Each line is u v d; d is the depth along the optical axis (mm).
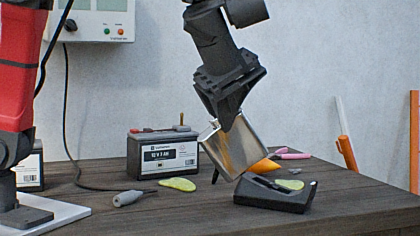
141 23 1437
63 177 1254
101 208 1049
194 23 848
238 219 1007
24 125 931
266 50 1588
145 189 1159
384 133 1797
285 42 1608
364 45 1717
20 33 892
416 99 1785
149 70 1463
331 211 1065
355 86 1726
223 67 890
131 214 1020
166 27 1465
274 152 1498
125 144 1467
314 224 1018
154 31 1454
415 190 1760
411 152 1773
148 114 1480
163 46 1469
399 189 1225
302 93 1655
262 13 841
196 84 933
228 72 896
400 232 1143
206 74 916
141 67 1454
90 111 1419
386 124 1795
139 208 1054
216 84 883
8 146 917
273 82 1612
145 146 1233
